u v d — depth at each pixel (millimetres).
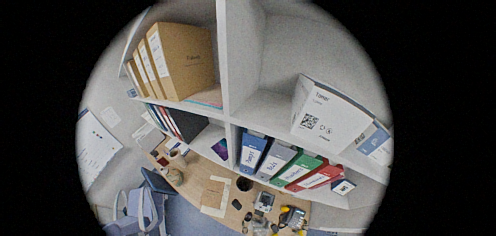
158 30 102
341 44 94
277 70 299
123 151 884
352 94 175
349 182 266
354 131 86
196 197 760
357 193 231
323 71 202
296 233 488
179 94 292
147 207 772
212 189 822
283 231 525
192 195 769
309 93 111
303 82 170
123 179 897
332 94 85
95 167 427
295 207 619
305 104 124
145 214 705
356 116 73
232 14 68
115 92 551
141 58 206
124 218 487
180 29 148
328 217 385
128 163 991
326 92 90
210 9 118
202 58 300
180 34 161
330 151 142
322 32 106
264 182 445
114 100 578
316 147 157
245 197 775
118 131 755
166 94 307
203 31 218
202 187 834
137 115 996
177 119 462
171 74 224
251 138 255
